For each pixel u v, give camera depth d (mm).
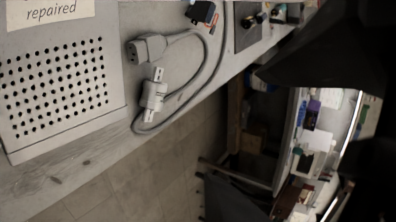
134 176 1465
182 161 1873
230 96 1872
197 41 355
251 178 1760
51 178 207
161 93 274
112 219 1370
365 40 57
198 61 368
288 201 1618
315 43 75
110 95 183
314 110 1549
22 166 179
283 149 1444
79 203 1143
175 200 1933
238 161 2609
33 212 188
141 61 254
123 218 1453
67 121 157
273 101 2038
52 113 146
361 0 52
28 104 130
